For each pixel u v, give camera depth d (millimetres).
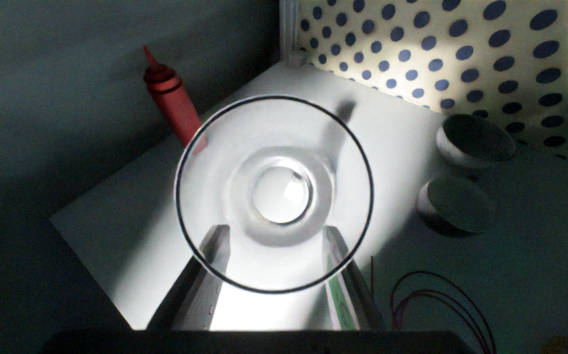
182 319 59
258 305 285
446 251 330
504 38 378
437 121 509
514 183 407
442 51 442
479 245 336
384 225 354
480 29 388
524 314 283
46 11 309
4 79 309
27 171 381
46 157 393
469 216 340
